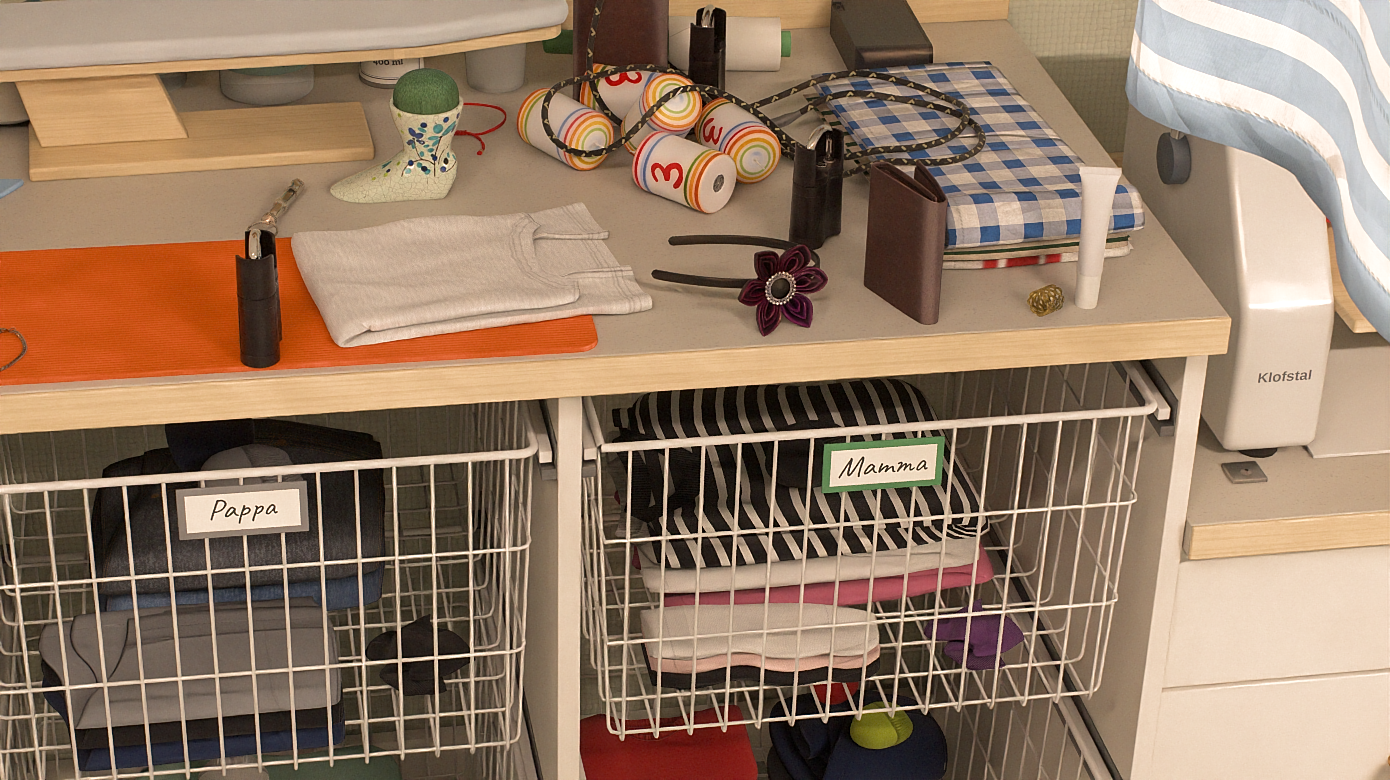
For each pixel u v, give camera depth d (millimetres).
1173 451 2131
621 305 2009
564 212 2149
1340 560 2228
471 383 1947
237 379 1917
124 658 2199
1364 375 2361
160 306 2000
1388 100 692
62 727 2783
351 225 2136
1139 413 2109
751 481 2429
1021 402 2533
